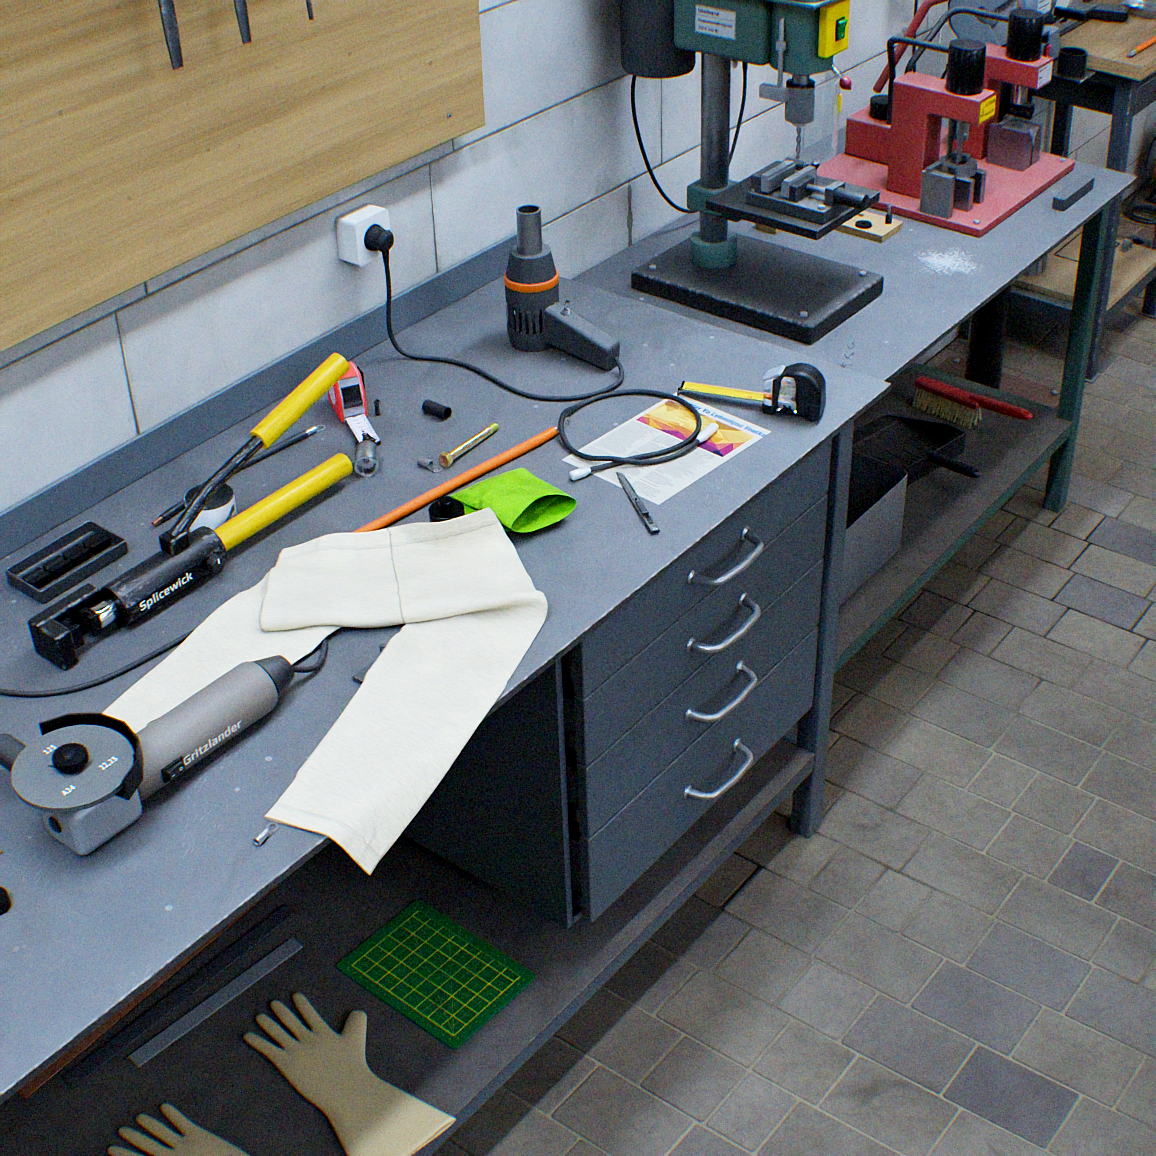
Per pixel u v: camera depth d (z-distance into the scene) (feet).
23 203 6.036
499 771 7.241
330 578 6.360
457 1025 7.378
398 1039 7.325
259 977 7.621
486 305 8.432
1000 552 11.496
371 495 6.973
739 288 8.859
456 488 7.001
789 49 8.009
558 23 8.410
